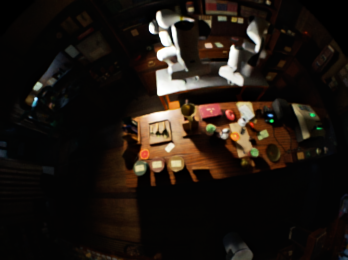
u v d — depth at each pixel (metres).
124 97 2.136
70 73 1.422
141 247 1.878
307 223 1.157
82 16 0.531
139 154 1.093
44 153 3.032
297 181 1.385
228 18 0.759
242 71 0.922
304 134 0.635
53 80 1.295
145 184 1.047
